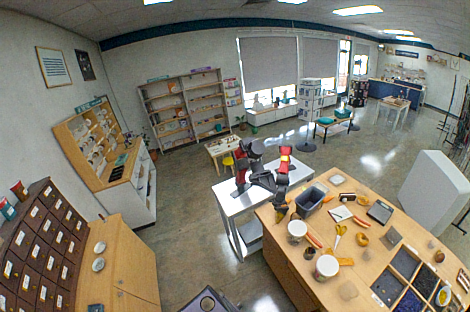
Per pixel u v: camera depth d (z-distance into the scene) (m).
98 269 0.754
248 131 4.426
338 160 2.724
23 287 0.241
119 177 1.669
